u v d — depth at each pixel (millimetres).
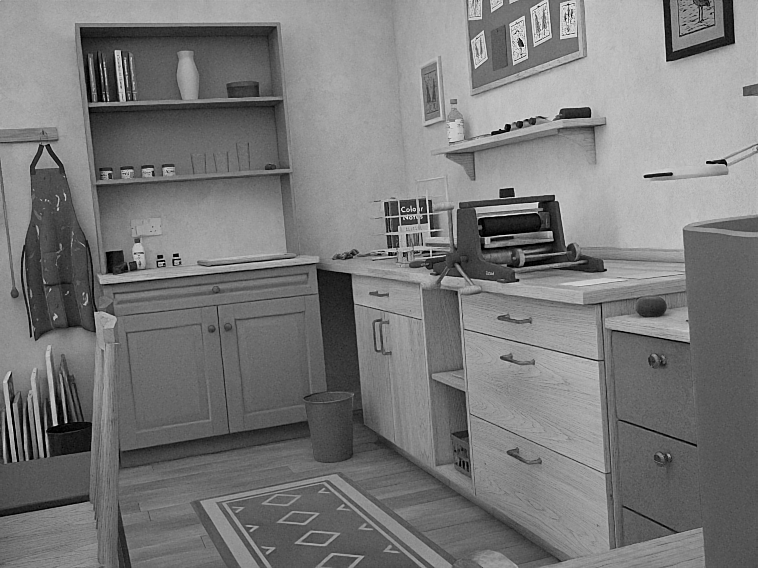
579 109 2880
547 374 2314
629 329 1964
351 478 3402
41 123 3994
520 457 2431
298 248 4234
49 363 3646
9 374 3876
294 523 2937
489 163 3700
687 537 368
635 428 1999
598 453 2120
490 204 2614
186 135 4203
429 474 3372
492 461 2691
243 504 3177
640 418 1976
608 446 2103
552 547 2510
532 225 2668
